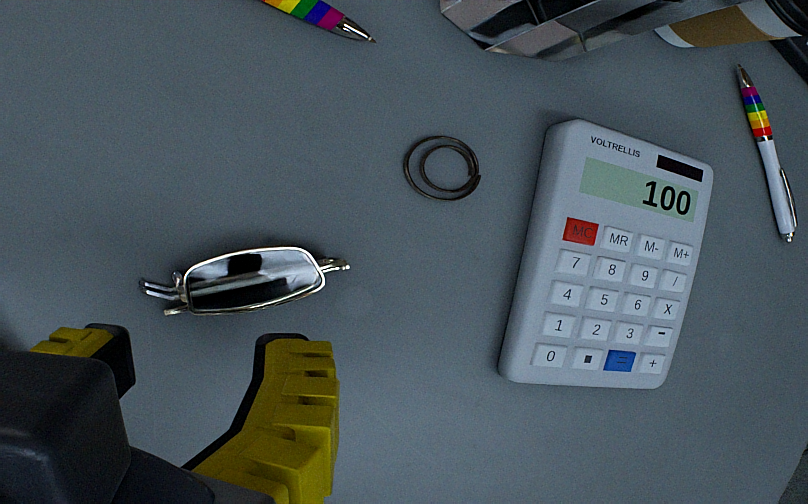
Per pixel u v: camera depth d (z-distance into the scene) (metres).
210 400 0.247
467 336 0.289
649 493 0.340
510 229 0.295
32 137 0.217
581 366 0.295
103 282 0.230
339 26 0.251
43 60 0.216
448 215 0.283
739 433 0.370
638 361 0.311
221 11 0.242
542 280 0.285
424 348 0.281
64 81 0.220
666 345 0.315
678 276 0.313
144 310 0.237
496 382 0.295
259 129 0.251
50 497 0.058
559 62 0.304
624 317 0.305
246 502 0.094
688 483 0.354
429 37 0.278
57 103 0.220
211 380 0.247
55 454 0.058
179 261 0.241
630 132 0.322
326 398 0.136
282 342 0.165
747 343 0.365
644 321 0.310
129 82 0.231
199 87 0.241
